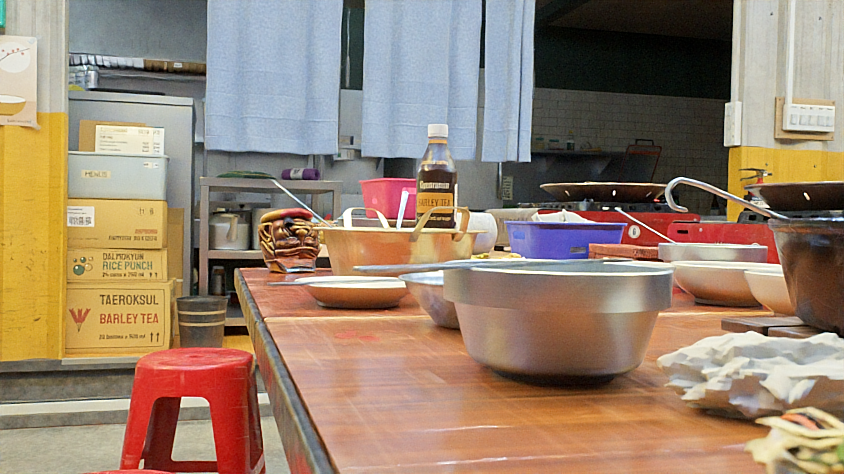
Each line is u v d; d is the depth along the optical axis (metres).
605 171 6.939
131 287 3.147
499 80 3.598
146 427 1.859
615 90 6.948
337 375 0.419
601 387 0.402
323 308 0.726
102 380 3.061
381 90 3.436
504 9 3.590
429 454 0.281
